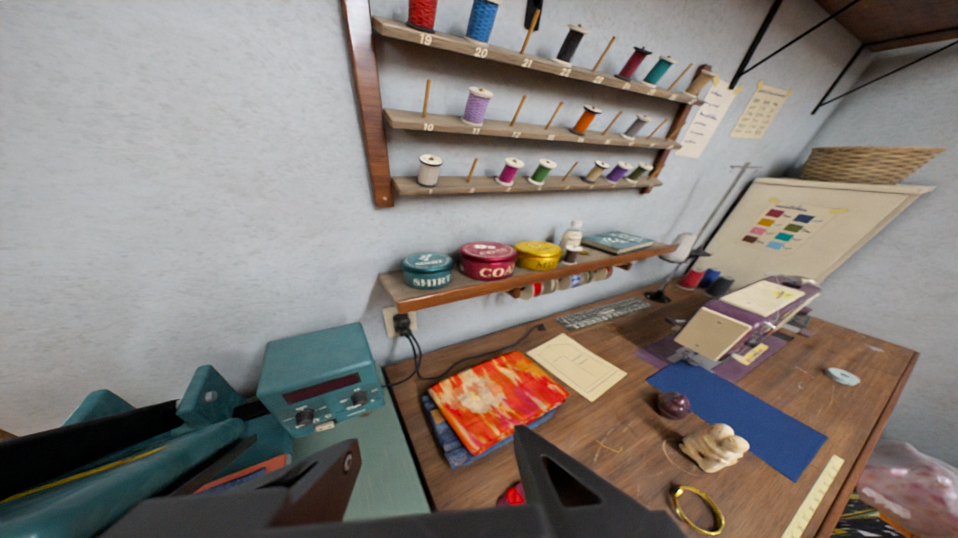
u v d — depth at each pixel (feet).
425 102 1.082
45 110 0.781
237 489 0.226
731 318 1.744
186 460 0.592
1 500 0.511
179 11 0.785
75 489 0.429
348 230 1.389
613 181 1.875
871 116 2.951
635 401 1.855
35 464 0.602
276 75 0.949
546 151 1.657
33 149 0.811
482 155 1.481
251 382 1.673
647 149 2.069
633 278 3.378
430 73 1.151
